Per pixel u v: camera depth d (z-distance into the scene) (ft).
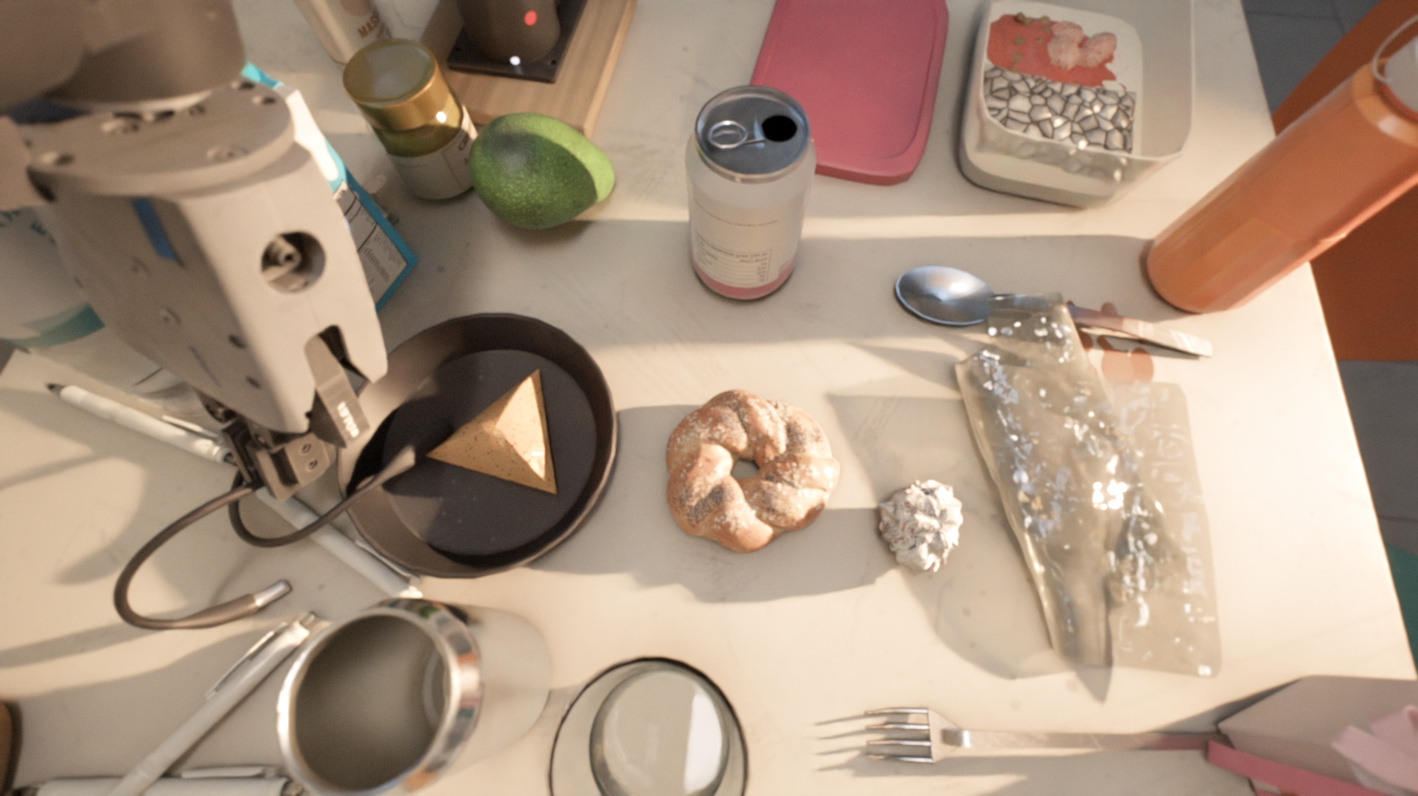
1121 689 1.033
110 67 0.502
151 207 0.558
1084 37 1.464
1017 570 1.102
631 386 1.235
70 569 1.117
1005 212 1.375
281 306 0.653
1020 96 1.371
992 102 1.380
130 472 1.181
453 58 1.469
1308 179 0.966
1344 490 1.148
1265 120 1.461
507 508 1.137
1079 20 1.500
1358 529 1.123
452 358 1.237
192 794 0.961
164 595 1.100
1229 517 1.132
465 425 1.130
